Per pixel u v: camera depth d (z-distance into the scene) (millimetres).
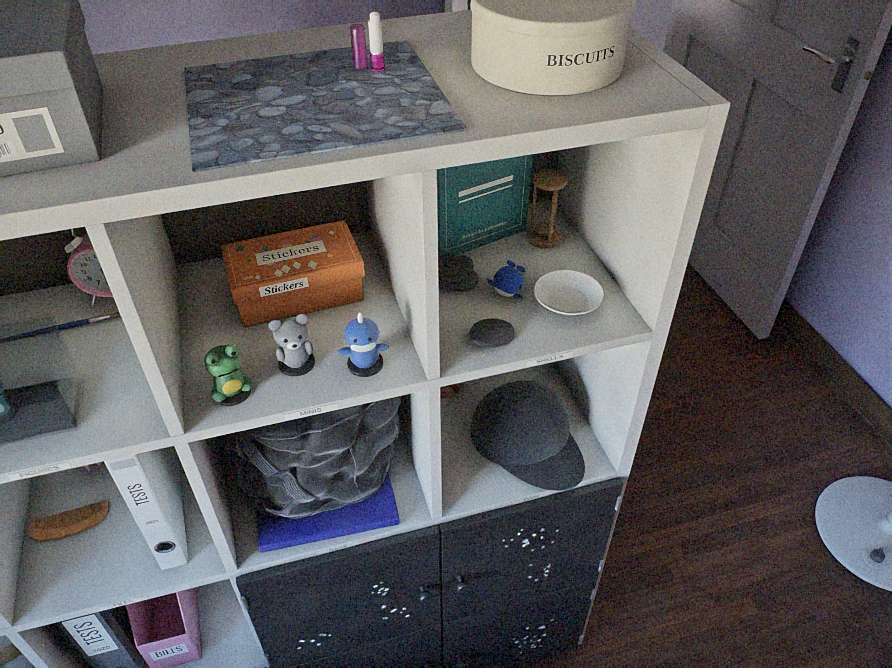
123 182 743
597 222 1216
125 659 1369
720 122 878
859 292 2326
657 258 1049
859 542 2018
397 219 1012
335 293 1135
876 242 2219
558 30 823
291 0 2290
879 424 2338
